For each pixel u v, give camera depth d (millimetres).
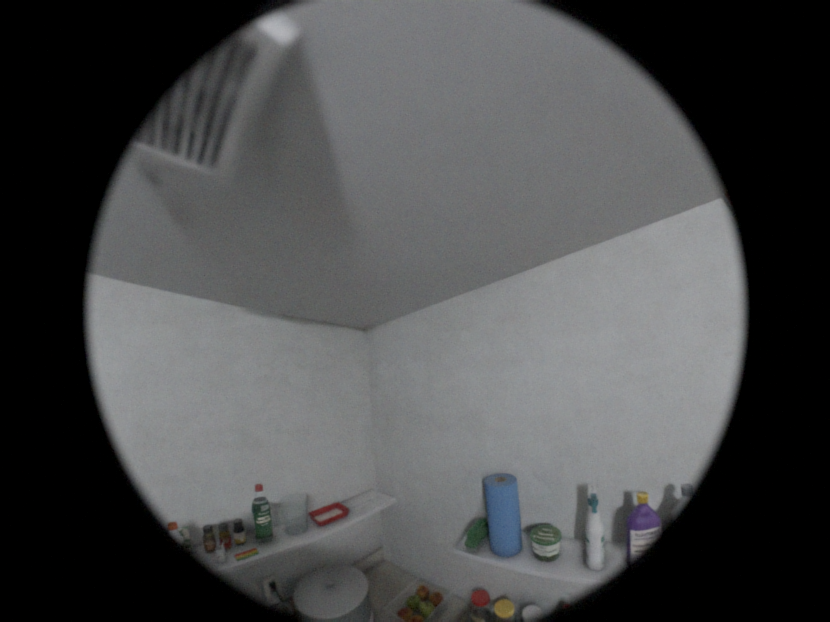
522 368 824
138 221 356
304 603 500
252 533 623
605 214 550
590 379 655
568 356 720
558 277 794
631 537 354
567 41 183
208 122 235
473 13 166
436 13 168
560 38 181
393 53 212
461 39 198
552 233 643
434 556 841
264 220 475
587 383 659
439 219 560
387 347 1357
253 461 769
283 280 764
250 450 777
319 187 419
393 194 466
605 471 546
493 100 281
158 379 591
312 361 1151
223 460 681
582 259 741
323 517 810
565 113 290
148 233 401
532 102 279
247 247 556
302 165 362
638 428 518
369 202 480
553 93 260
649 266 579
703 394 409
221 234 484
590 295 705
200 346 751
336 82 239
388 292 973
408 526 982
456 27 184
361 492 1097
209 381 743
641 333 572
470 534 622
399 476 1097
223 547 461
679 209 496
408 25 180
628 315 609
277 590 559
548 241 686
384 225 562
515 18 167
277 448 868
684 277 497
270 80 187
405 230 590
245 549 520
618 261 652
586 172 412
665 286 537
